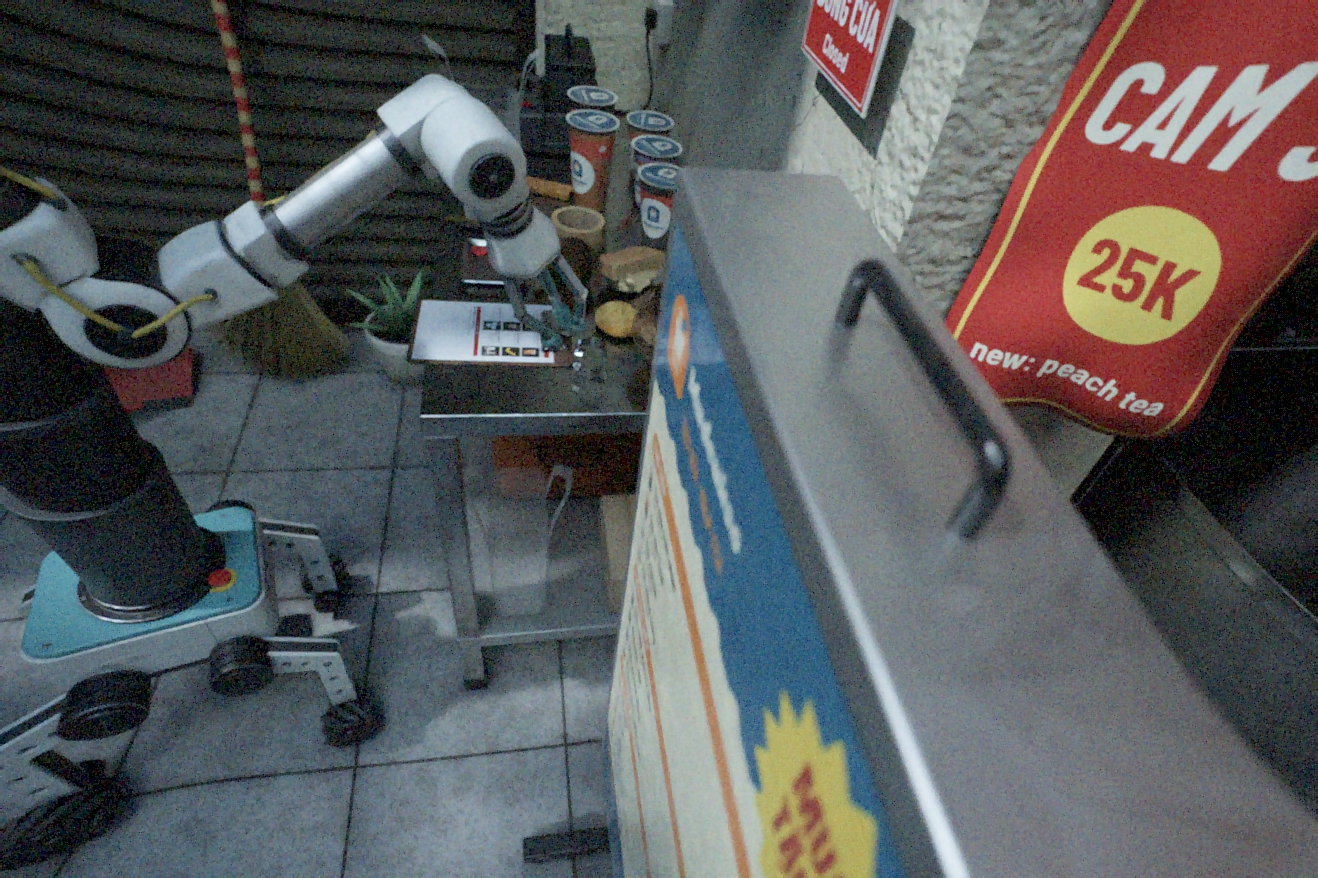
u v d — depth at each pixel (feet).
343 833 4.233
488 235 2.547
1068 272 2.277
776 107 3.314
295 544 4.640
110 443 3.066
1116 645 0.826
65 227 1.978
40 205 1.979
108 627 3.578
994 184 2.202
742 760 1.231
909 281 1.360
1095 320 2.295
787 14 3.138
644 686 2.262
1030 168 2.159
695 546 1.521
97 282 2.060
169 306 2.181
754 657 1.146
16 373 2.723
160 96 5.933
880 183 2.399
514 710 4.908
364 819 4.303
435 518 5.956
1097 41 1.910
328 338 6.645
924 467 0.998
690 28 4.818
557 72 4.862
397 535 5.789
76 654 3.515
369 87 6.111
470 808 4.433
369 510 5.926
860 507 0.928
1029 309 2.368
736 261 1.330
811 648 0.914
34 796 3.903
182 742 4.471
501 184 2.281
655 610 2.027
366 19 5.735
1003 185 2.210
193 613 3.685
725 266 1.312
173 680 4.730
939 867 0.642
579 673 5.157
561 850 4.186
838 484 0.952
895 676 0.760
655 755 2.098
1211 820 0.695
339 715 4.410
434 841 4.273
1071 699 0.767
